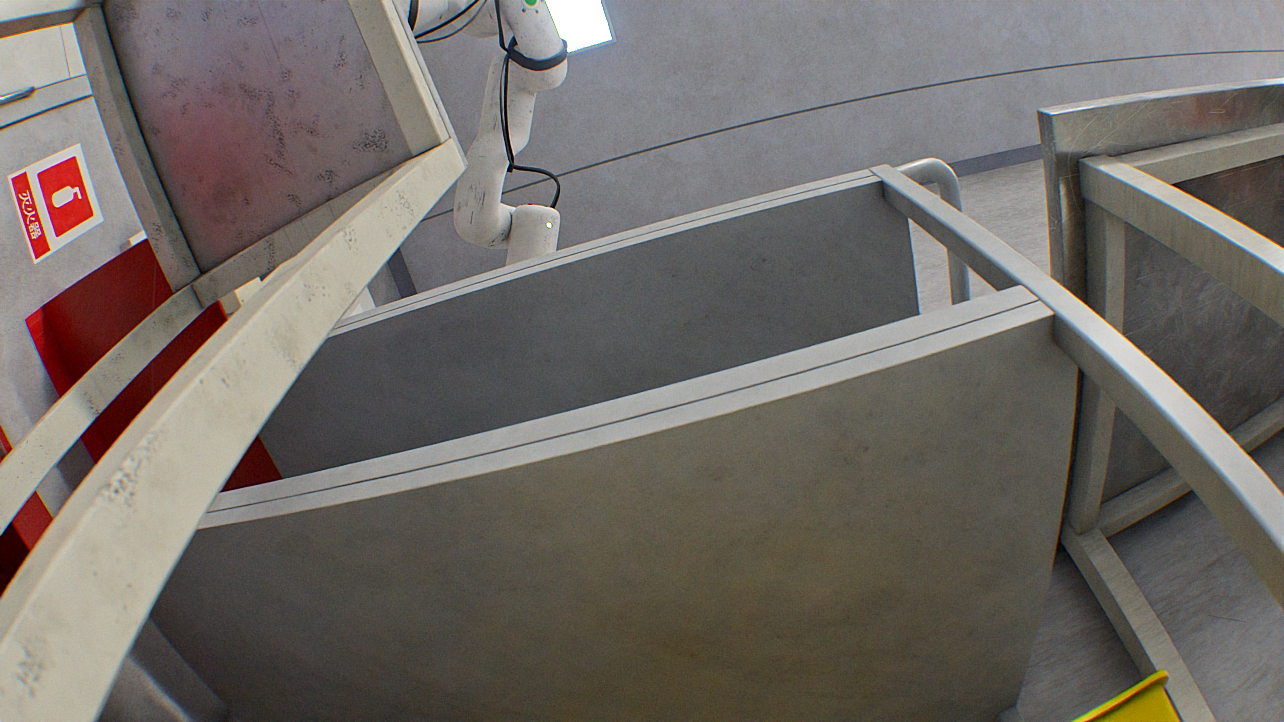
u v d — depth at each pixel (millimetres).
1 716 77
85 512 143
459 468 416
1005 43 2047
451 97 2123
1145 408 278
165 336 591
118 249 980
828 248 700
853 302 726
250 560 440
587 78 2116
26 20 402
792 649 485
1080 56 2046
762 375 413
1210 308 642
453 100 2127
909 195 606
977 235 492
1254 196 574
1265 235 597
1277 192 570
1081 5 1956
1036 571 470
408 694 505
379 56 572
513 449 420
